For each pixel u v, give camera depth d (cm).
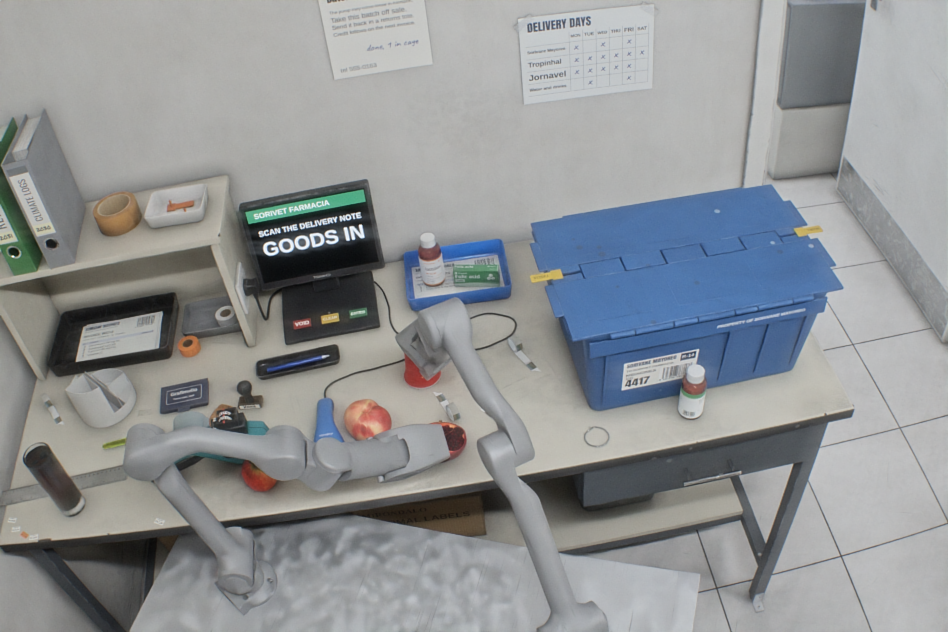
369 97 180.3
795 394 169.3
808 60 330.8
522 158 196.7
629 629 148.6
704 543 245.6
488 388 130.5
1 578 162.4
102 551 220.5
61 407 185.4
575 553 229.7
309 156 188.3
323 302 197.6
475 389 130.9
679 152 201.2
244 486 165.8
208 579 163.5
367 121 184.4
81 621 196.7
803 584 231.2
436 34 172.3
